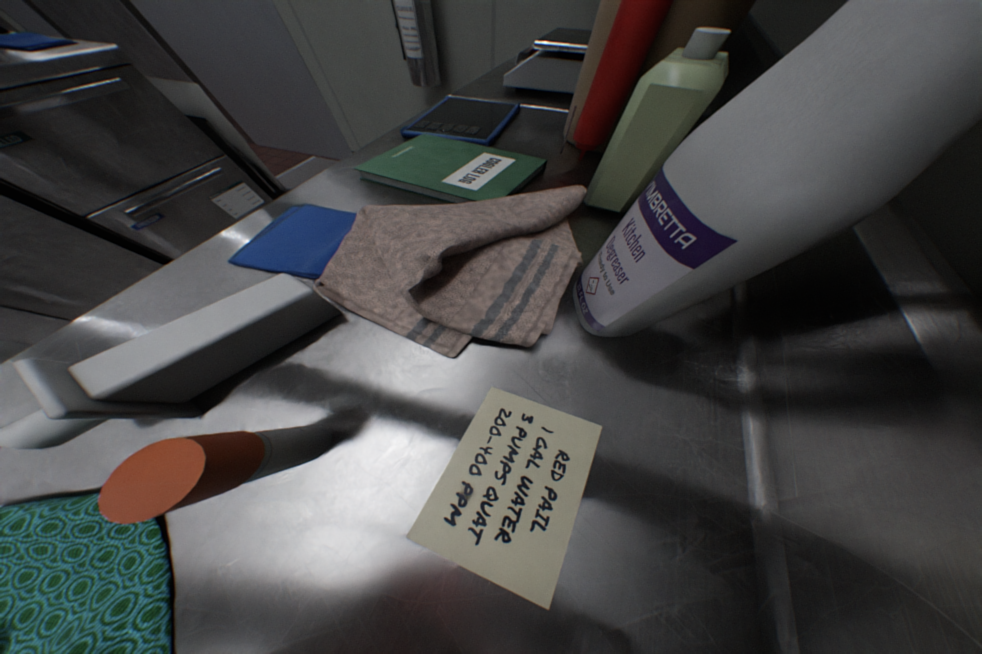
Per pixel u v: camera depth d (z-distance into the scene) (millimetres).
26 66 614
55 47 673
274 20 1314
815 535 128
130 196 848
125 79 745
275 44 1419
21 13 1686
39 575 129
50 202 729
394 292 227
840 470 130
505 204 263
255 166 1193
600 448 170
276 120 1908
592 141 348
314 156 2106
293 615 126
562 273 224
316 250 257
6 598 125
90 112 717
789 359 177
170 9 1406
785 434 159
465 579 134
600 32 305
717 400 190
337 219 287
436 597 130
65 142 703
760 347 201
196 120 987
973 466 97
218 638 122
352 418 178
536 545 142
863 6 61
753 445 171
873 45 59
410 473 160
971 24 51
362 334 216
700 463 166
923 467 107
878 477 117
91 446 166
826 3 373
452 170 338
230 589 131
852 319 153
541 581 134
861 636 104
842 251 175
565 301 239
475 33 1120
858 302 154
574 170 378
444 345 205
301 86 1604
